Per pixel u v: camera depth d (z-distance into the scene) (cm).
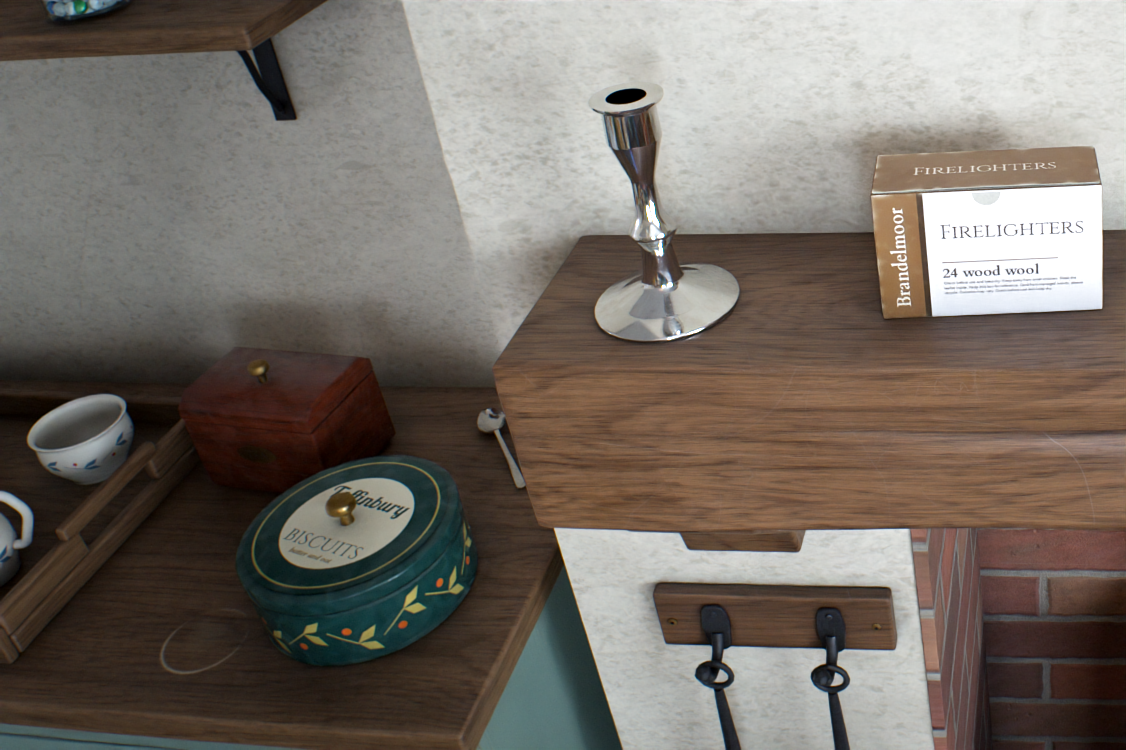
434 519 102.9
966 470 71.8
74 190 127.3
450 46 77.6
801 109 78.2
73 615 104.6
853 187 80.7
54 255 131.8
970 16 74.4
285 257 129.6
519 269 85.6
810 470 72.7
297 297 132.1
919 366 68.6
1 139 124.8
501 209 83.3
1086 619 145.8
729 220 82.5
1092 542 139.7
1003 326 71.7
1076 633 147.0
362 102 119.8
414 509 104.1
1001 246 70.5
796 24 75.4
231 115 121.5
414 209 125.4
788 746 108.9
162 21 99.8
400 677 97.8
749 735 108.6
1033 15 74.1
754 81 77.4
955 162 71.8
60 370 140.0
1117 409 68.9
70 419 121.9
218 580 108.1
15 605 100.1
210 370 118.1
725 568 98.5
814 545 96.5
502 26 76.7
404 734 92.9
